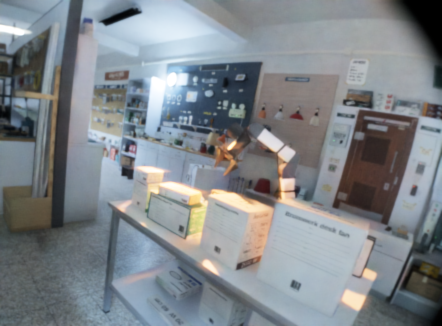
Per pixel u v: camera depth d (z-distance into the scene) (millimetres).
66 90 2345
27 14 4098
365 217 2651
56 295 1694
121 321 1582
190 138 4591
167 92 5073
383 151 2489
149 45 5503
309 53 3107
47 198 2539
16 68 3697
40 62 2705
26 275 1827
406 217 2357
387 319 1931
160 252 2541
